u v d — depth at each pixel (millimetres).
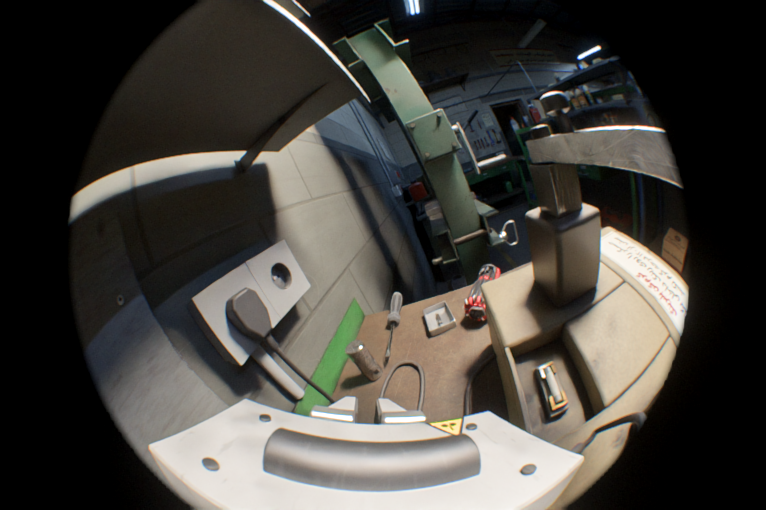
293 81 156
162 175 128
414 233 1876
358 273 571
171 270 136
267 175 339
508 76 2357
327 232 491
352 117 1290
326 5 1082
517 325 138
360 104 2024
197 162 187
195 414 81
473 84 2713
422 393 223
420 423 75
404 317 420
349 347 283
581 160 60
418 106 444
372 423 209
